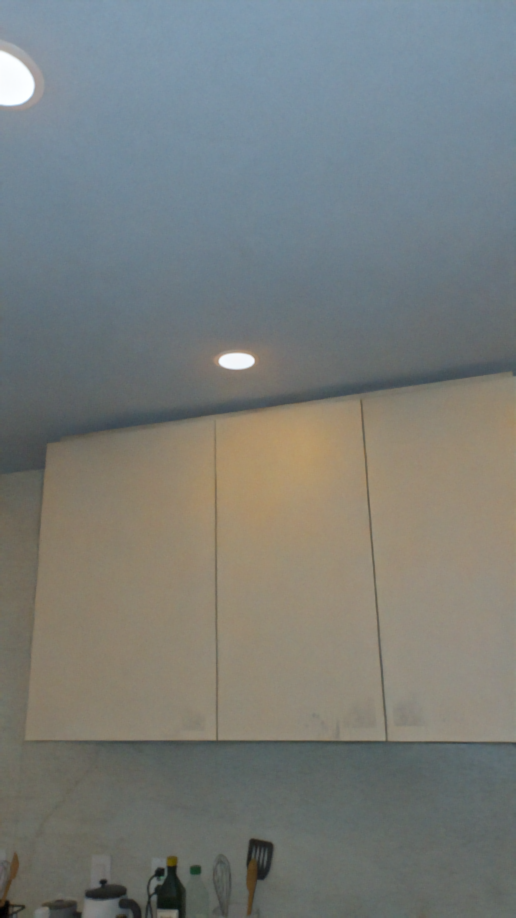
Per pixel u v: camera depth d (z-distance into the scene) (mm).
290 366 1864
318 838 2029
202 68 948
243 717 1835
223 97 996
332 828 2024
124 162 1115
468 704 1675
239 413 2160
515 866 1860
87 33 894
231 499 2021
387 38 912
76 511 2178
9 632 2548
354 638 1802
